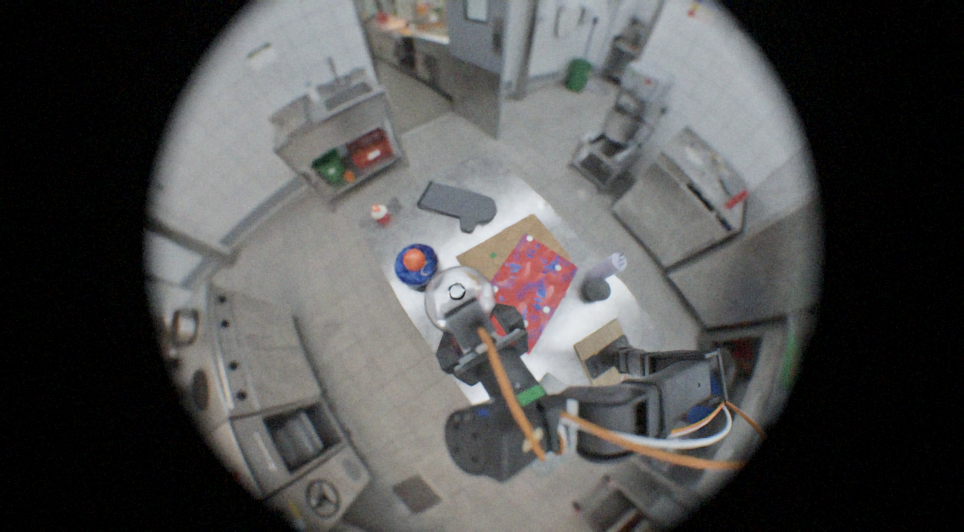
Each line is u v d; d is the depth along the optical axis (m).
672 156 1.080
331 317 1.447
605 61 3.131
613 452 0.111
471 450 0.123
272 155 1.373
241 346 0.696
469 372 0.228
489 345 0.158
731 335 1.029
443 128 2.413
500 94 1.757
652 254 1.757
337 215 1.851
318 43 0.981
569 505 0.875
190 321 0.496
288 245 1.698
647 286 1.621
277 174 1.533
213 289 0.644
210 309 0.608
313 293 1.518
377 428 1.125
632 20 2.435
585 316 0.660
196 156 0.801
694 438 0.828
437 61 2.261
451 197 0.821
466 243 0.764
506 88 2.601
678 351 0.261
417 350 1.391
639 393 0.144
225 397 0.443
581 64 2.545
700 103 1.042
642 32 2.485
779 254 0.610
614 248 1.772
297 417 0.877
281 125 1.010
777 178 0.696
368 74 1.467
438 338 0.624
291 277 1.563
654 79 0.952
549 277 0.711
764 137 0.729
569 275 0.719
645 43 1.073
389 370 1.317
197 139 0.741
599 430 0.114
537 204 0.845
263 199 1.570
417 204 0.807
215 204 1.160
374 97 1.292
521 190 0.873
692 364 0.183
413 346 1.402
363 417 1.149
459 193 0.830
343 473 0.739
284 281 1.542
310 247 1.697
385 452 1.049
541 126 2.492
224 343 0.603
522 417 0.127
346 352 1.344
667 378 0.163
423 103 2.700
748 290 0.868
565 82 3.174
